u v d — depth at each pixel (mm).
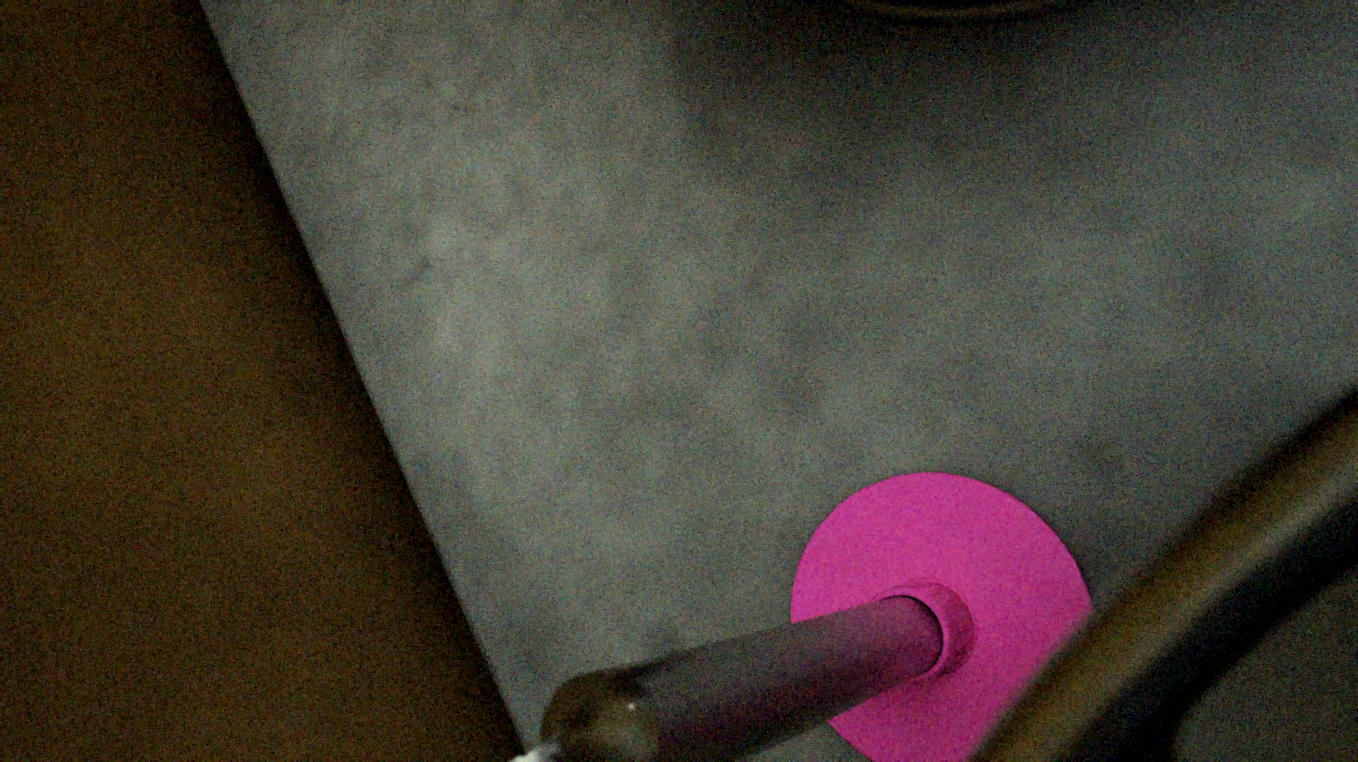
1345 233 139
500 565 225
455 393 240
